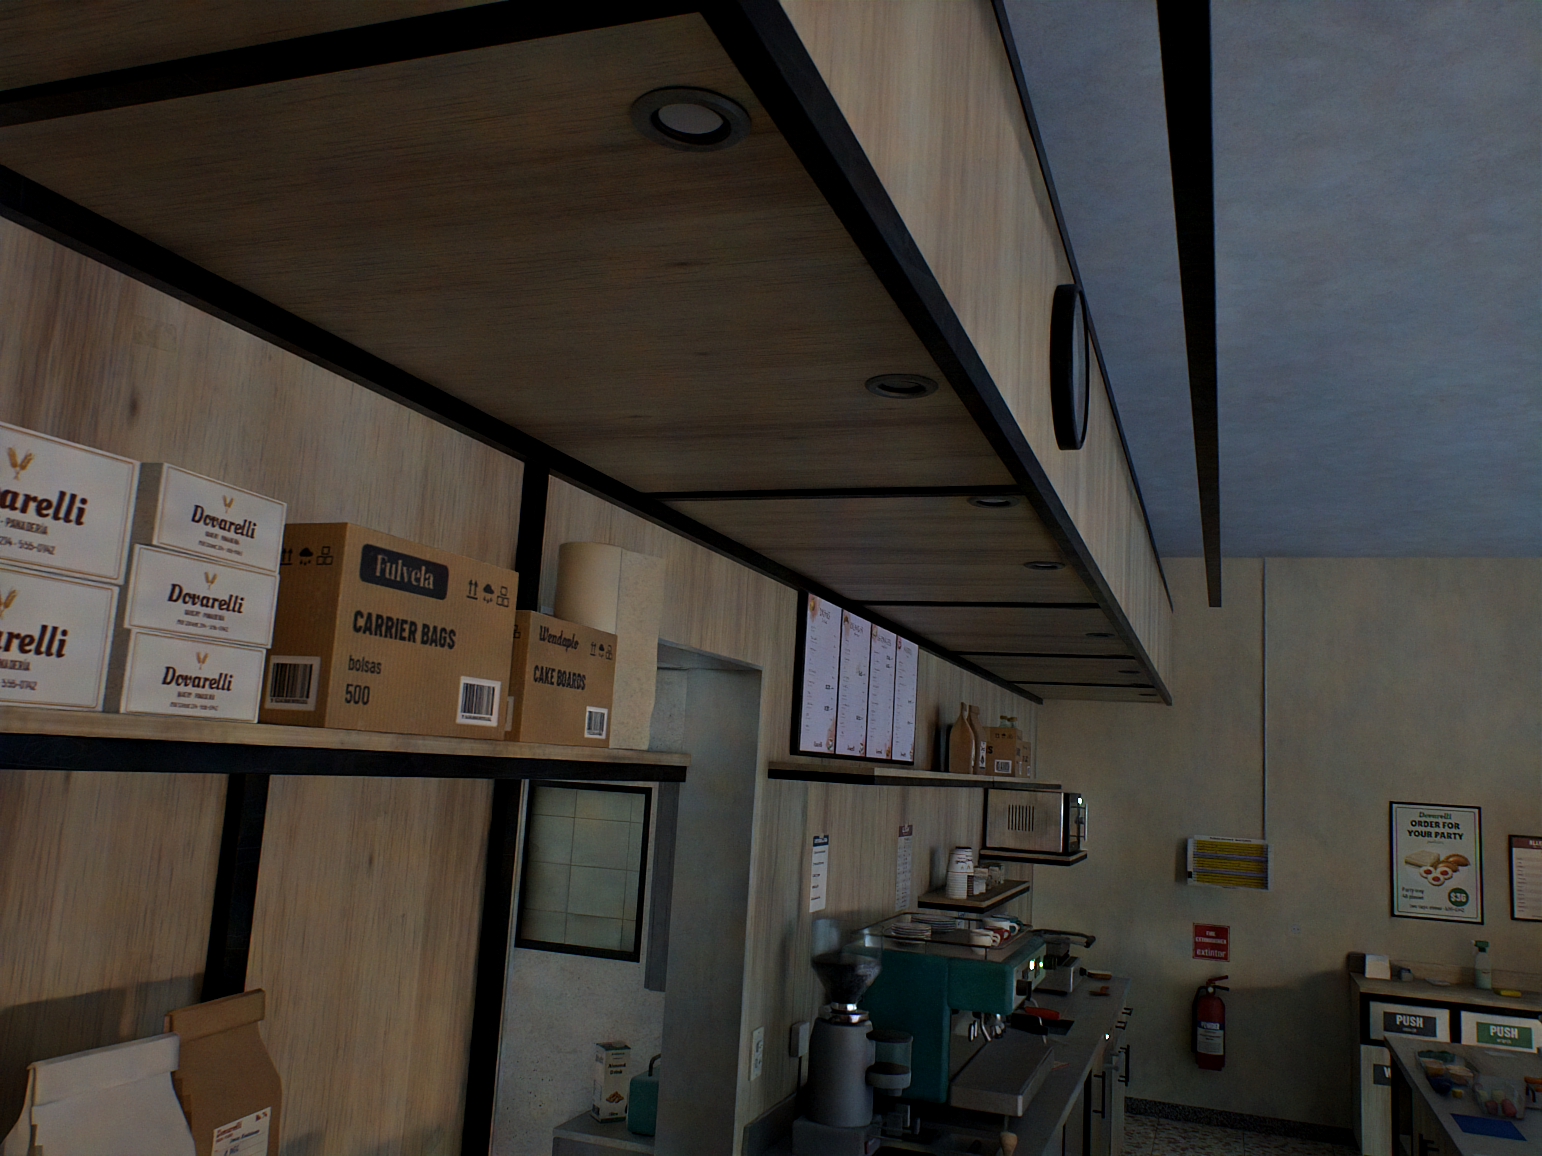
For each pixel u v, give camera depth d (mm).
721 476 2219
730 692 3128
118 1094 1060
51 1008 1231
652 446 2035
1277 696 7236
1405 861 6863
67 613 937
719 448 2021
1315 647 7210
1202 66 1602
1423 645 7020
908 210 1264
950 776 3896
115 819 1300
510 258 1291
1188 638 7457
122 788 1309
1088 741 7557
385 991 1721
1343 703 7111
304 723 1187
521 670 1504
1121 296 3578
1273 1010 6979
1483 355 3870
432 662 1327
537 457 2036
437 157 1078
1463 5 2186
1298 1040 6912
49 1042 1229
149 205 1214
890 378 1591
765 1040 3148
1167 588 6806
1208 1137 6745
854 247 1212
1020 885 5443
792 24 925
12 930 1191
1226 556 7423
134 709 1014
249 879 1444
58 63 962
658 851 3277
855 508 2421
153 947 1347
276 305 1475
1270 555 7309
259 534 1147
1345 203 2938
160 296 1352
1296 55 2363
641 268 1296
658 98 949
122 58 949
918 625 4270
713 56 898
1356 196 2901
